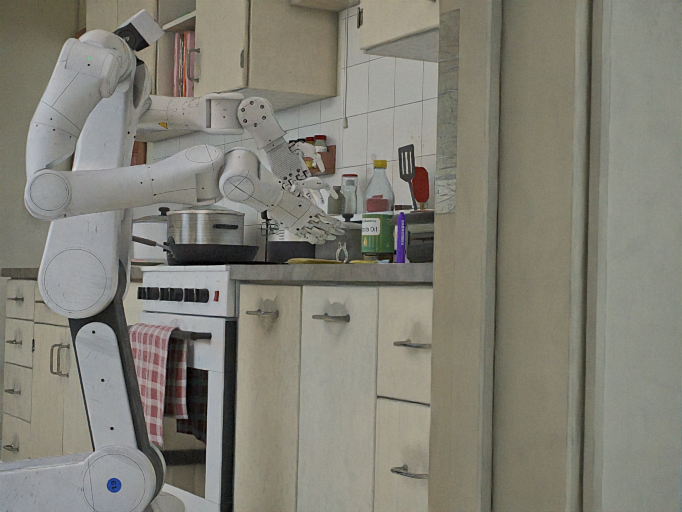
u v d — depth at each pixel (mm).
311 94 3986
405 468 2436
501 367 810
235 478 3130
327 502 2713
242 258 3539
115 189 2475
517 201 801
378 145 3772
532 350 783
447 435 861
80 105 2472
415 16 3024
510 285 805
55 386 4494
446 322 867
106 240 2644
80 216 2646
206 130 3051
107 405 2670
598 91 749
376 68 3797
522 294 793
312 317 2717
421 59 3341
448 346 864
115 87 2547
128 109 2683
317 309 2781
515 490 793
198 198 2553
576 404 752
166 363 3270
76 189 2453
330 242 3412
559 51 769
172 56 4619
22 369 4884
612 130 746
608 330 743
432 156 3512
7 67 6306
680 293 769
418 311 2421
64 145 2460
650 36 760
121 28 2707
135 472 2632
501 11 821
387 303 2522
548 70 778
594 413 743
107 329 2673
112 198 2477
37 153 2447
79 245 2644
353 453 2622
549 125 775
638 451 753
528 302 788
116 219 2649
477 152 822
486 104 816
